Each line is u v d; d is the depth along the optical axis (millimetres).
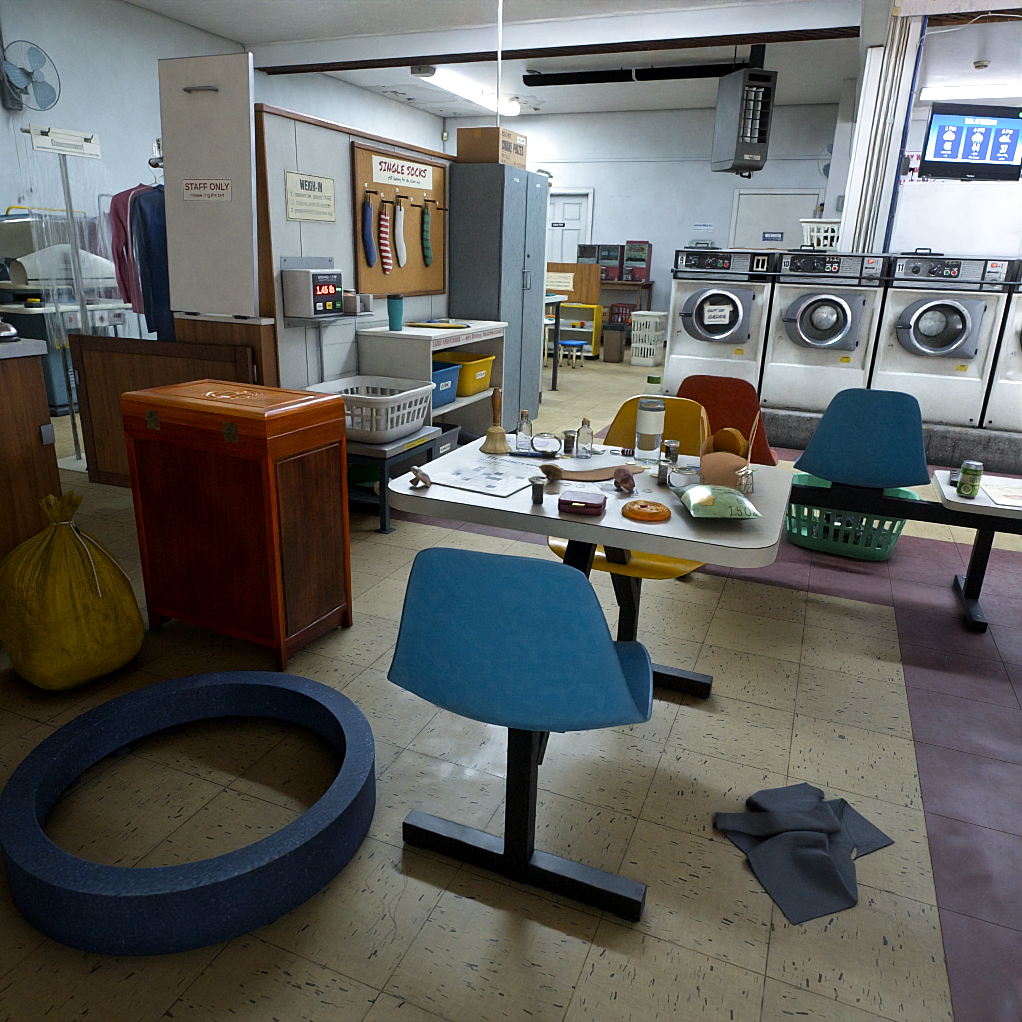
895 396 2575
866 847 1686
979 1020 1309
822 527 3368
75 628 2069
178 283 3311
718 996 1337
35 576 2071
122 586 2222
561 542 2110
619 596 2185
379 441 3407
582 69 8077
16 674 2250
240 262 3167
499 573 1099
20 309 5071
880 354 5006
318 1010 1290
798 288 5095
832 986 1362
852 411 2663
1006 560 3377
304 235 3409
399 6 6177
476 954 1402
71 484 4005
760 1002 1328
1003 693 2319
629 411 2352
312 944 1411
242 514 2210
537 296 5176
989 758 2009
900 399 2578
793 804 1801
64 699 2136
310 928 1444
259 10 6402
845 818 1772
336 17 6528
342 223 3651
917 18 5226
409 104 10340
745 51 7177
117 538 3300
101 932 1360
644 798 1820
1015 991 1364
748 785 1876
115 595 2193
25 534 2402
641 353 9039
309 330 3540
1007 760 2004
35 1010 1274
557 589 1102
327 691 1963
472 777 1873
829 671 2412
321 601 2429
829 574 3163
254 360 3299
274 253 3247
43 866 1388
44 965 1354
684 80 8427
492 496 1579
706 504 1440
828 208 8507
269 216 3181
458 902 1512
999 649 2586
